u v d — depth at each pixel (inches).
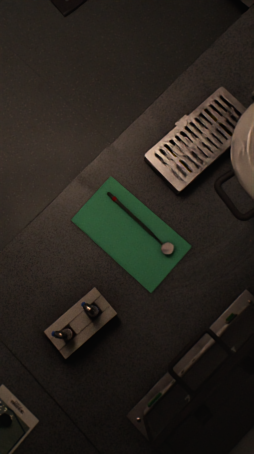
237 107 47.70
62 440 43.98
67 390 44.83
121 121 87.27
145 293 46.04
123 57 89.79
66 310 46.32
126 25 91.08
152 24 90.68
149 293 46.01
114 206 47.85
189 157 47.10
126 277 46.49
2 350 46.04
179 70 88.37
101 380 44.77
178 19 90.46
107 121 87.49
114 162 48.93
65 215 48.22
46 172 86.46
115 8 91.99
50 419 44.43
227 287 45.55
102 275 46.72
